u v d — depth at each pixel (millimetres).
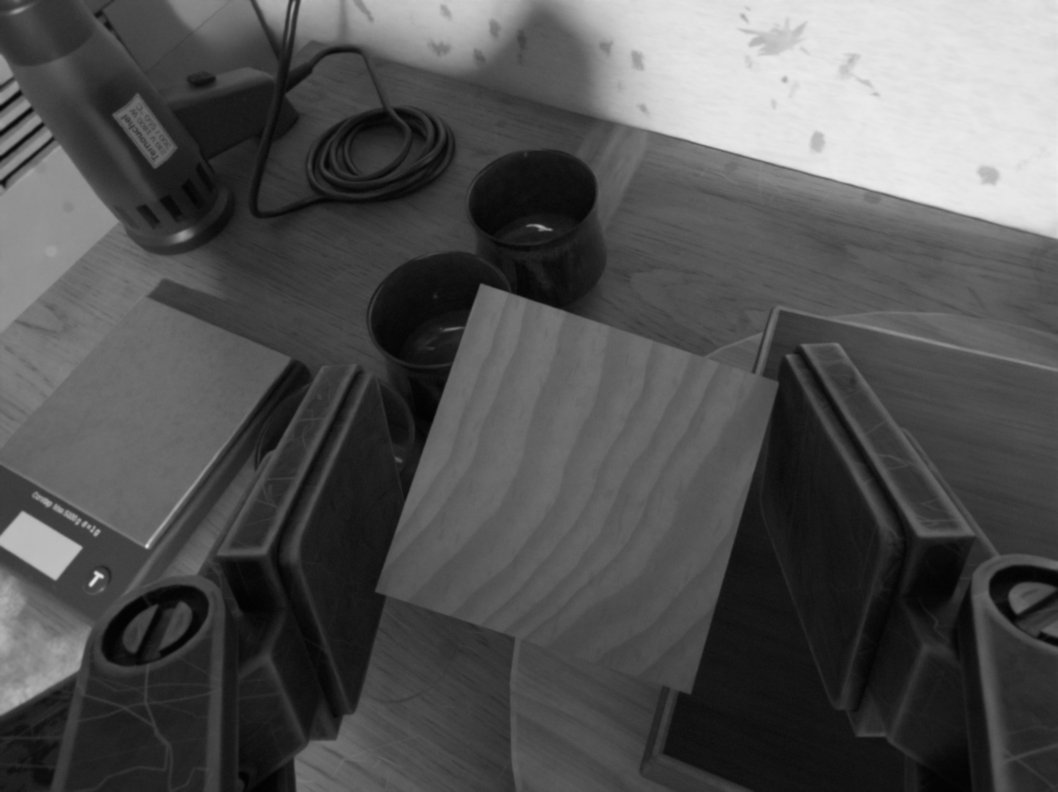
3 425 503
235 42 705
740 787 181
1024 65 428
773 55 501
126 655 65
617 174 563
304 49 699
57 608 428
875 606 71
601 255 478
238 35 705
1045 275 471
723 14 495
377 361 496
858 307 475
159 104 503
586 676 310
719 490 98
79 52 444
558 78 615
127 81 472
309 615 75
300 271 548
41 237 612
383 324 430
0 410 511
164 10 631
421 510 95
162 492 427
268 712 71
